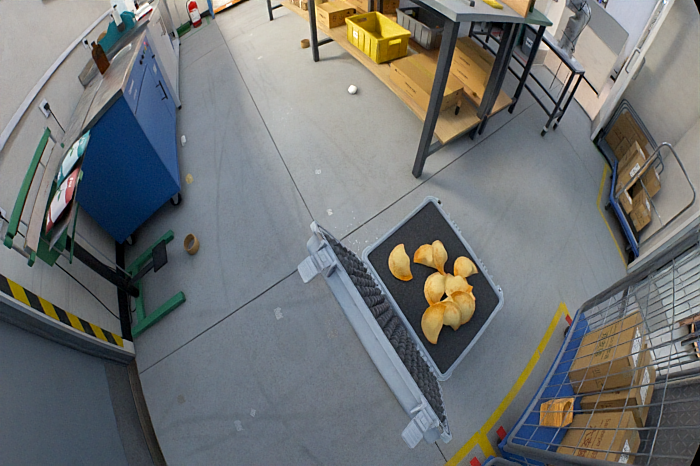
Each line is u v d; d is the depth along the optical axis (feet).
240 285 3.493
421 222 3.232
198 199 4.153
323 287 3.459
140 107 2.630
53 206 1.099
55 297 1.439
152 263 3.183
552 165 4.302
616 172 3.671
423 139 3.474
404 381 1.411
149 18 3.185
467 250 3.044
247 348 3.124
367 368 2.997
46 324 1.132
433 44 4.990
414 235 3.163
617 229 3.468
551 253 3.430
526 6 2.019
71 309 1.720
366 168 4.238
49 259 1.286
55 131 1.815
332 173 4.219
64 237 1.470
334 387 2.912
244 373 2.980
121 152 2.513
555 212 3.779
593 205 3.816
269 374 2.985
